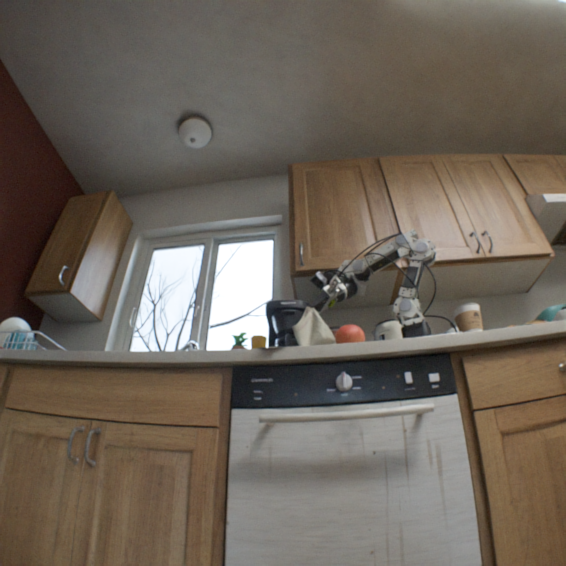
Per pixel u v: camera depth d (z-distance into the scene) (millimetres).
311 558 648
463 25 1431
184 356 955
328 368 908
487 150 2081
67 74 1633
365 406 840
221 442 845
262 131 2046
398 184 1666
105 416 894
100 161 2177
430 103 1839
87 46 1516
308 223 1594
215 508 748
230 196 2272
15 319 1417
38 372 1000
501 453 706
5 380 1009
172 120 1958
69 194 2222
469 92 1751
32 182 1846
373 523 675
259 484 761
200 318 1874
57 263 1680
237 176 2341
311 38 1563
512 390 788
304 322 1082
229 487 764
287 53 1634
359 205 1613
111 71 1657
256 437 830
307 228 1570
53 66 1578
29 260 1820
